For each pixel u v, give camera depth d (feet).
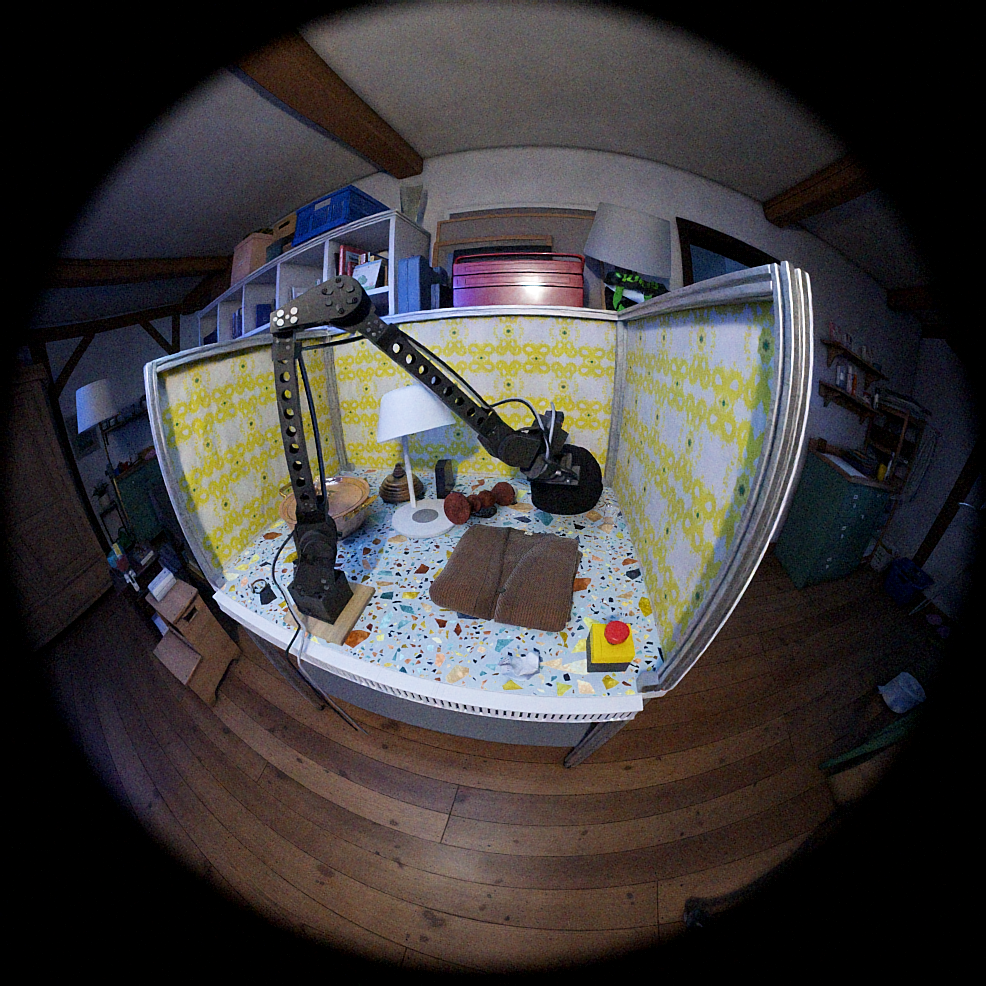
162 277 2.455
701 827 0.817
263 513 2.460
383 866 0.814
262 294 3.968
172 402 1.252
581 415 3.088
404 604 1.826
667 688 1.120
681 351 1.414
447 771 2.246
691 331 1.245
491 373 3.065
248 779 1.251
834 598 2.965
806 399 0.484
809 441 3.827
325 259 3.154
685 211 2.812
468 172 3.269
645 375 2.117
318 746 2.219
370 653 1.451
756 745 1.487
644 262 2.597
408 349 1.359
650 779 1.783
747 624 3.561
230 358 1.795
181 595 2.341
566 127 2.017
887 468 2.039
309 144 1.613
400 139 2.237
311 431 3.158
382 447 3.665
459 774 2.217
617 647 1.290
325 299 1.010
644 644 1.447
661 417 1.819
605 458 3.238
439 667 1.408
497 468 3.520
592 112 1.470
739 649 3.168
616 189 2.986
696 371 1.260
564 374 2.937
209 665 2.338
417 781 2.069
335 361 3.263
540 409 3.142
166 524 3.091
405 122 1.809
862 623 1.884
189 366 1.349
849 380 2.521
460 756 2.456
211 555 1.748
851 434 3.233
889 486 1.901
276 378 1.099
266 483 2.497
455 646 1.542
